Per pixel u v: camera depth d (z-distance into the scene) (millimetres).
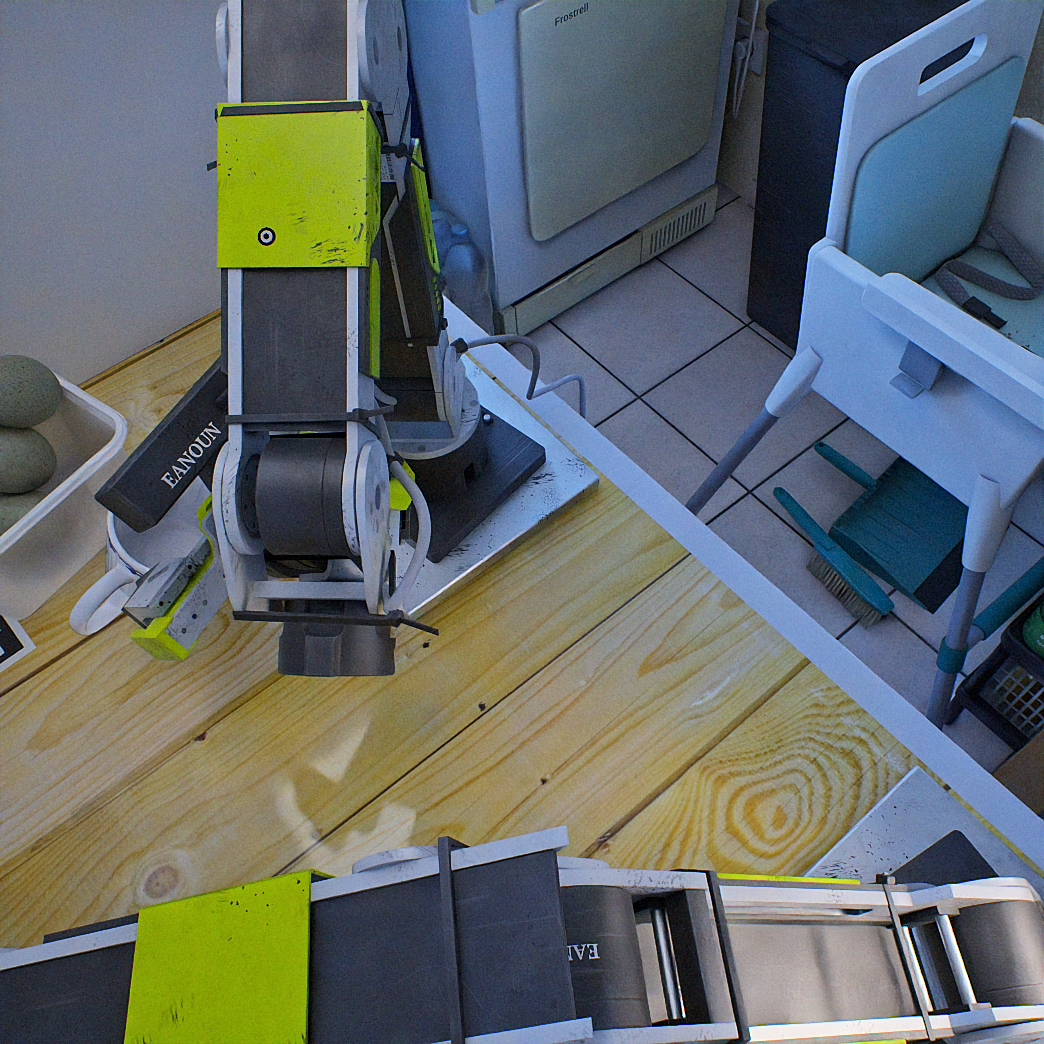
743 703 718
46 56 726
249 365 433
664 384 1890
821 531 1601
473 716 723
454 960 293
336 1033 301
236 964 323
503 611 772
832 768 688
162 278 918
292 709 733
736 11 1741
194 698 743
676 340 1954
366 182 424
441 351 679
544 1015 278
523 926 293
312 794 696
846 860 636
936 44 967
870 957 462
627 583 781
